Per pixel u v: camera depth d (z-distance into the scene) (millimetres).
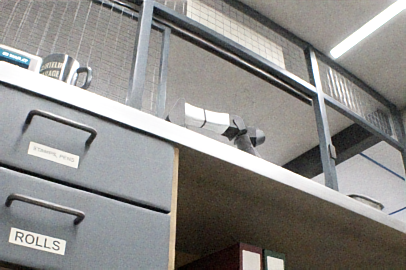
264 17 2314
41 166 626
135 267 653
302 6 2239
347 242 1255
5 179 586
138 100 1545
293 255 1383
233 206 1044
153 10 1834
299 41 2440
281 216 1089
